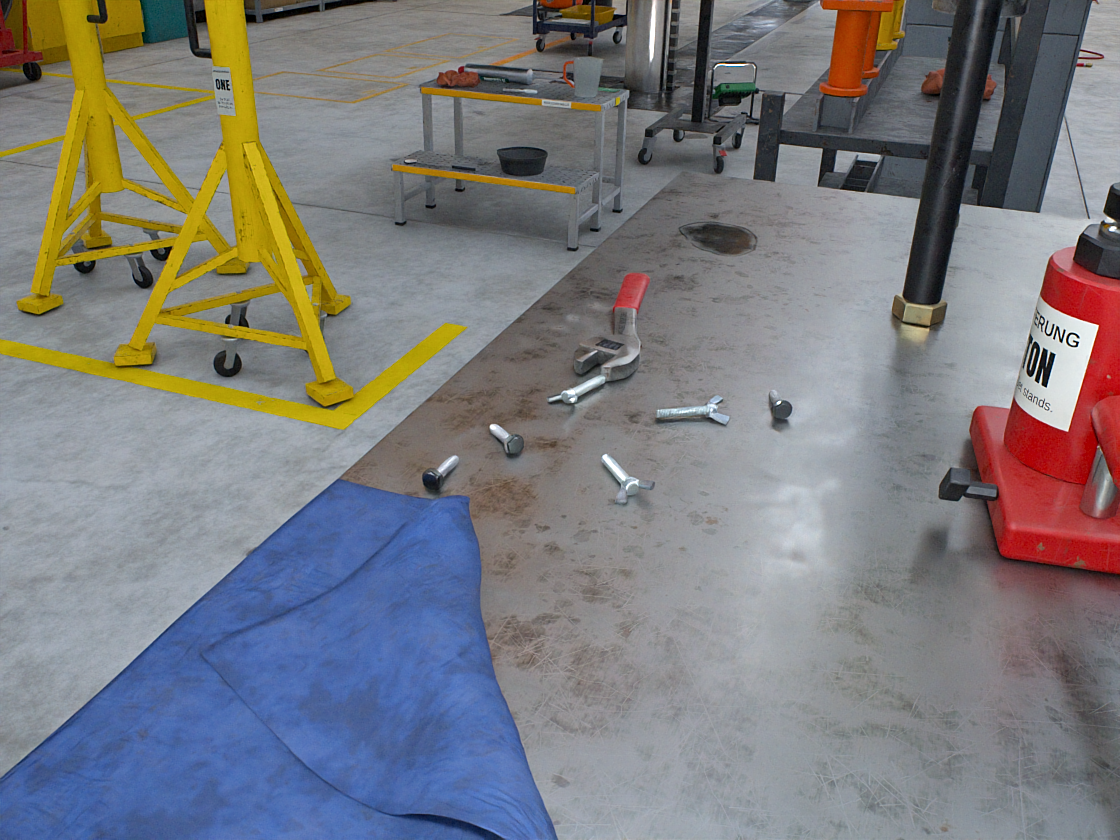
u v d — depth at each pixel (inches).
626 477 28.05
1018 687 21.60
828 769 19.50
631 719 20.54
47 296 128.74
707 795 18.89
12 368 113.98
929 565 25.36
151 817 18.11
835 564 25.31
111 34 297.37
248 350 119.54
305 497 92.17
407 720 19.29
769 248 46.53
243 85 103.44
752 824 18.34
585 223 165.20
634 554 25.49
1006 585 24.71
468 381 33.84
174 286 112.64
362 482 28.18
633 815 18.45
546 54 313.94
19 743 65.91
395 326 126.70
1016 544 25.29
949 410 32.77
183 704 20.56
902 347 37.07
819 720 20.63
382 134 216.40
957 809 18.74
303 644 22.04
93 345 119.81
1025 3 38.68
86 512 89.29
